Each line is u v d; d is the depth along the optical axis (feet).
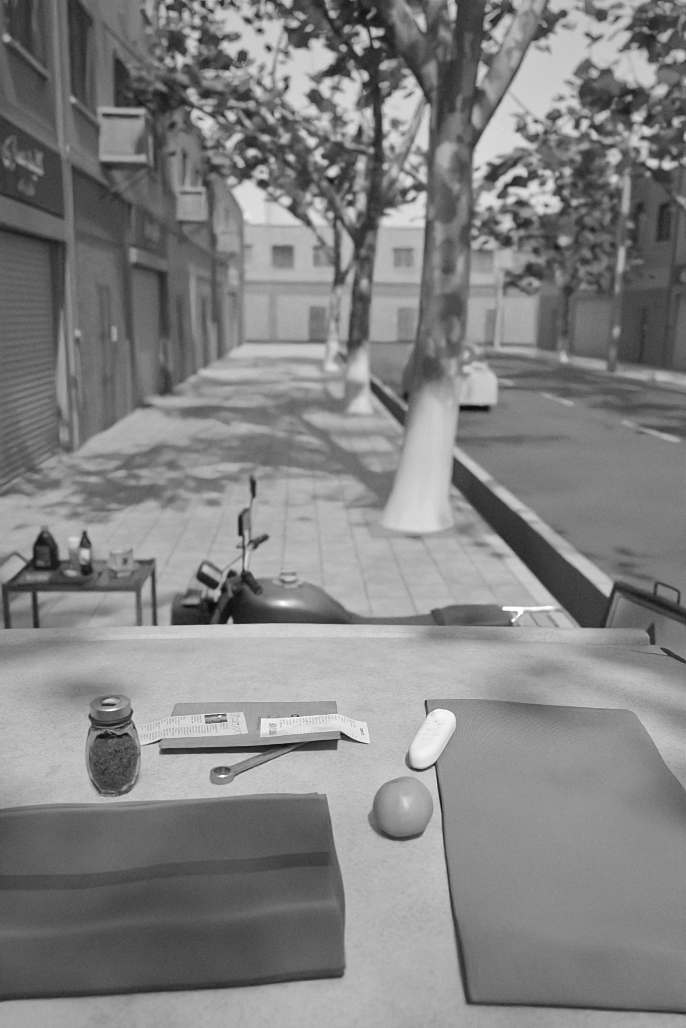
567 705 3.967
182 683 4.104
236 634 5.064
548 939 2.359
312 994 2.244
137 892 2.582
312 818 2.945
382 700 3.945
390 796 2.850
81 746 3.486
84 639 5.014
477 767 3.320
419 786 2.885
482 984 2.233
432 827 2.961
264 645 4.794
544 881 2.671
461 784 3.198
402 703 3.918
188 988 2.257
